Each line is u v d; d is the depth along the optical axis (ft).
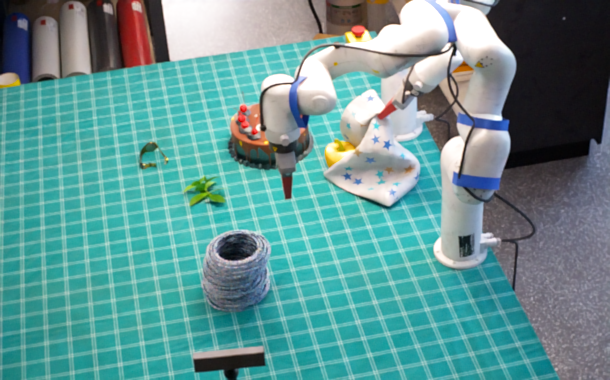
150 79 11.027
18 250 8.986
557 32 12.718
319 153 9.872
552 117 13.433
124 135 10.252
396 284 8.452
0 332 8.220
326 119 10.300
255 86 10.821
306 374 7.751
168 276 8.649
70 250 8.957
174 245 8.948
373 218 9.104
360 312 8.226
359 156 9.254
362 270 8.600
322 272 8.604
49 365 7.925
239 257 8.429
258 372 7.787
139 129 10.319
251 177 9.635
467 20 7.636
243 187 9.525
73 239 9.068
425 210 9.154
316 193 9.409
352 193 9.385
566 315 11.720
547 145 13.674
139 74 11.116
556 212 13.117
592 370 11.065
